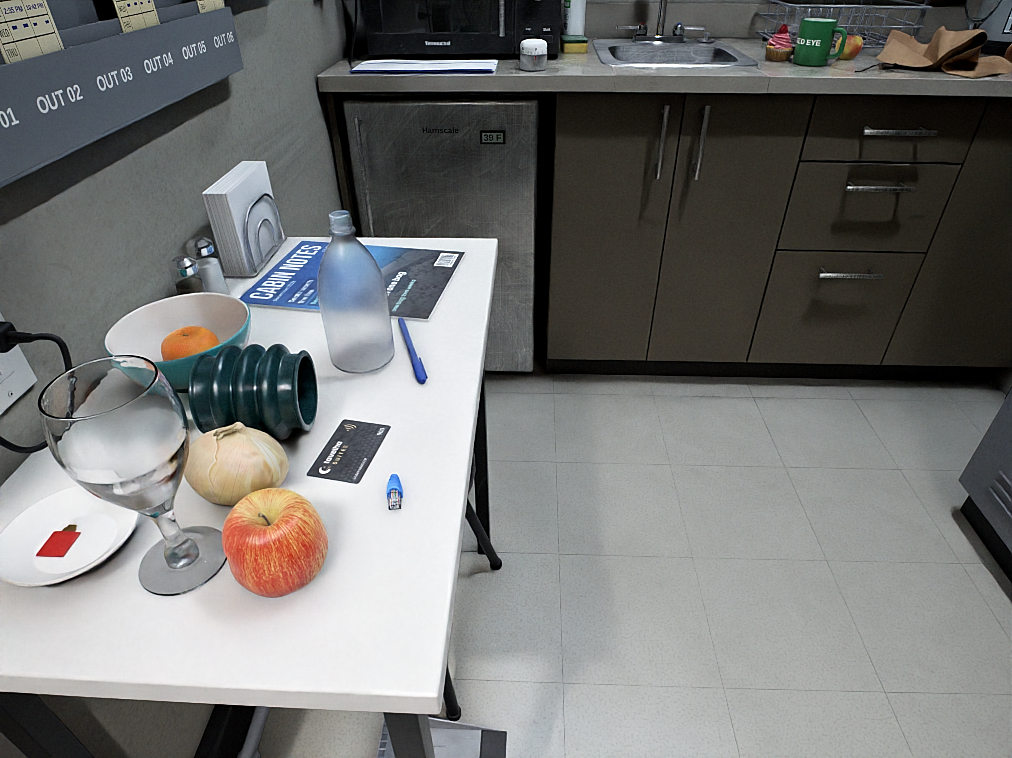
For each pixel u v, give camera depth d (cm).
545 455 169.8
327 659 43.8
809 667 120.4
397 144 154.5
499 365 192.8
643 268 169.8
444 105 148.6
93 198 70.7
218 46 91.5
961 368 192.6
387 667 43.3
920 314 174.4
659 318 178.9
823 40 142.7
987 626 126.7
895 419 180.8
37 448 56.7
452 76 139.7
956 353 181.4
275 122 120.6
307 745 109.5
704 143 145.8
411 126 151.8
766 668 120.3
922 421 179.9
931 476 161.8
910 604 131.2
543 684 118.3
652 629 127.4
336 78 140.9
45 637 45.1
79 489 54.1
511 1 147.1
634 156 152.3
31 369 61.6
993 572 137.4
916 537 145.7
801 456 168.5
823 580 136.4
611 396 190.8
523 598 133.6
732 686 117.6
